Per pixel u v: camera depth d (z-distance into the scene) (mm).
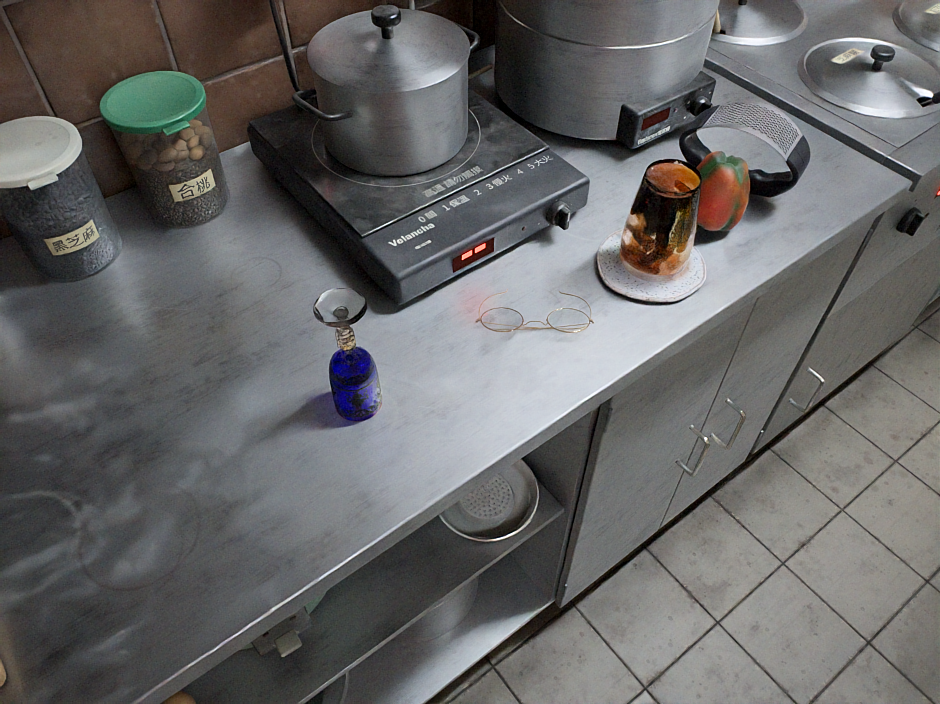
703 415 1158
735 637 1446
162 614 633
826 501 1632
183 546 672
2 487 710
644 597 1497
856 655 1425
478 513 1090
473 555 1065
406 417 760
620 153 1042
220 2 919
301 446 739
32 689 595
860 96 1115
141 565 660
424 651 1319
